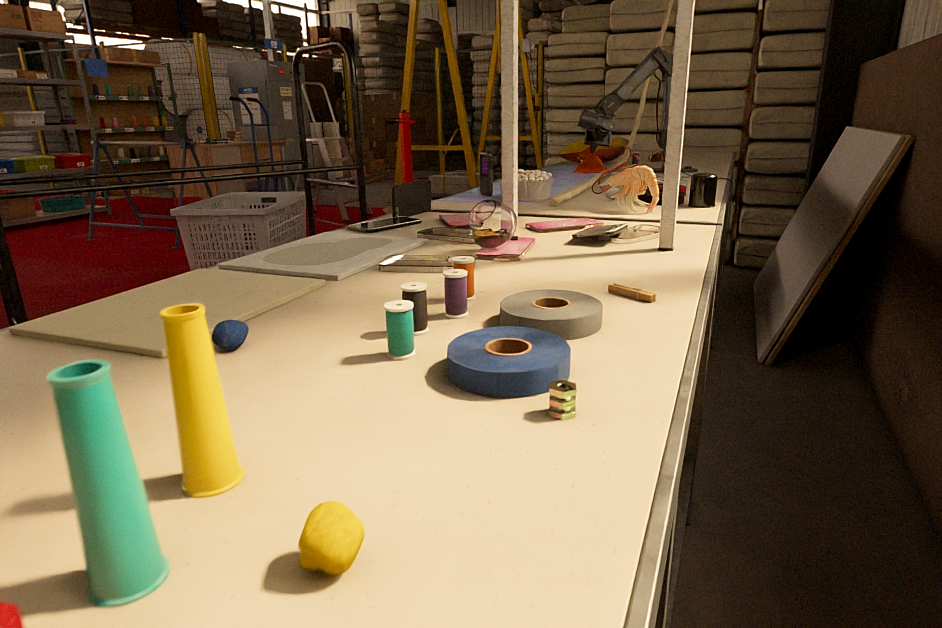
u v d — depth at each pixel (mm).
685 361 615
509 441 468
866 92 2941
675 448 455
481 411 516
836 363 2457
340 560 321
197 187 5901
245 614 310
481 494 404
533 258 1050
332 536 323
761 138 3650
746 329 2852
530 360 554
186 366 383
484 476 424
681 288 859
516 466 435
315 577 334
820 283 2270
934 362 1622
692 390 561
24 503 403
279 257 1051
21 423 510
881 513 1549
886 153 2136
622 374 583
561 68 4220
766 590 1309
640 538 360
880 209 2401
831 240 2280
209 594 324
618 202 1668
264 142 6305
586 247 1127
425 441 470
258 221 3446
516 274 949
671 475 422
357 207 6827
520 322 679
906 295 1935
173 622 306
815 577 1343
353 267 974
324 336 698
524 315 676
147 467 442
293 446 467
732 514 1556
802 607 1263
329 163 5775
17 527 380
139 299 823
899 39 3020
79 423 291
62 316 758
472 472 429
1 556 355
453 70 6424
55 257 4614
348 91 10036
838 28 3181
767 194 3765
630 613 307
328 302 825
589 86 4223
